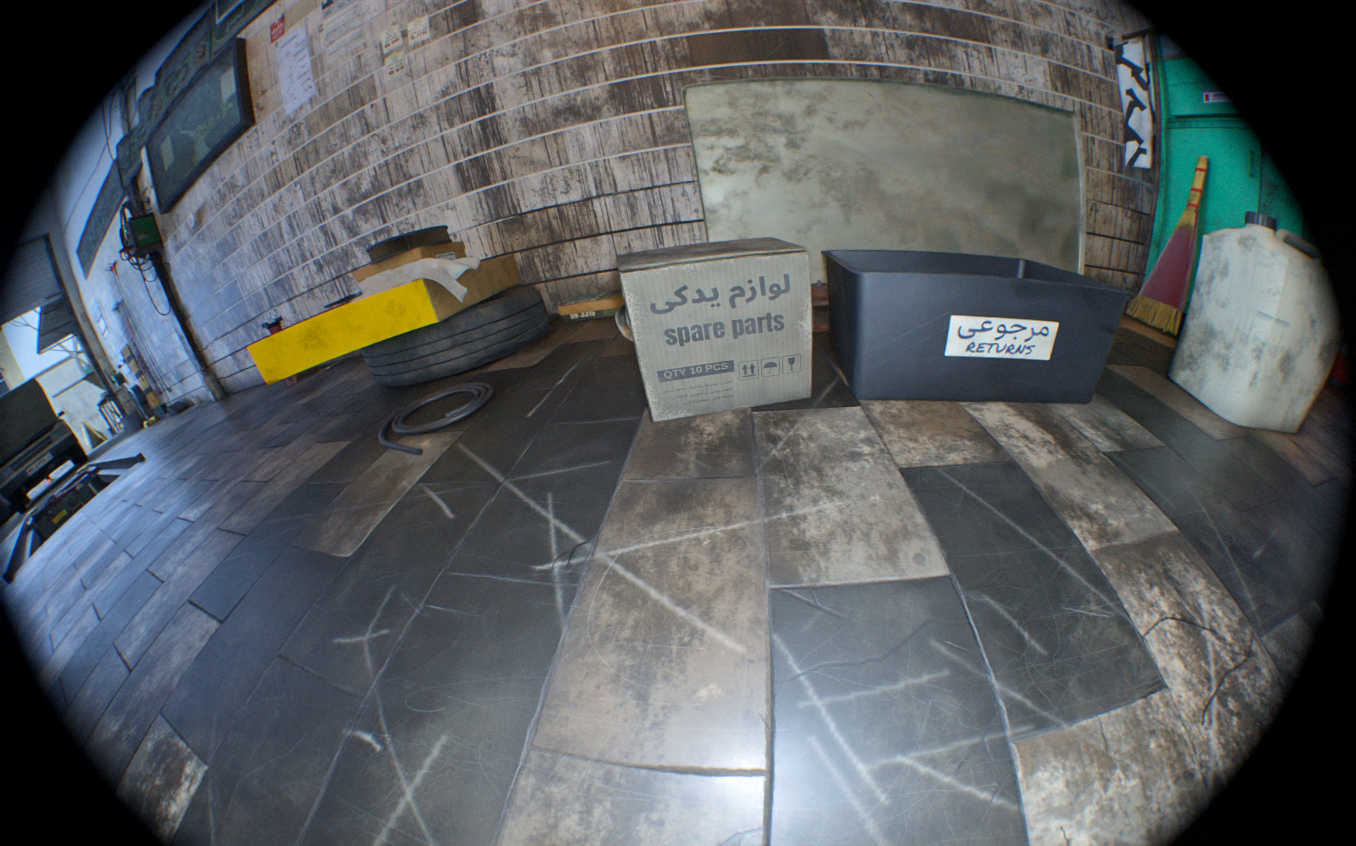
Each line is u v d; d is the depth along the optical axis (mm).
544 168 1038
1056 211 820
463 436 591
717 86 824
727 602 278
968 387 456
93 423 3800
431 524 405
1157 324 645
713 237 1102
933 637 216
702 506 378
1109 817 63
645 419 550
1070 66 473
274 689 209
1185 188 428
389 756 174
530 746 190
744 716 198
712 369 499
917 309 412
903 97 745
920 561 275
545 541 363
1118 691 128
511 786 164
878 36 624
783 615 260
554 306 1355
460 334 839
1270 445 214
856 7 567
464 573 334
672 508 382
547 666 245
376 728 193
